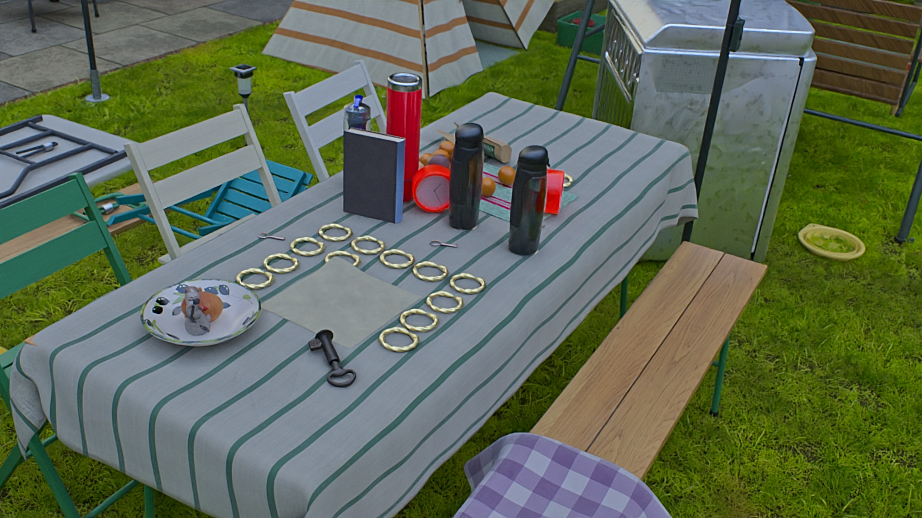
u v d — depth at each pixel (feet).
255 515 5.194
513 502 6.228
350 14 17.703
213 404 5.415
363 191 7.459
